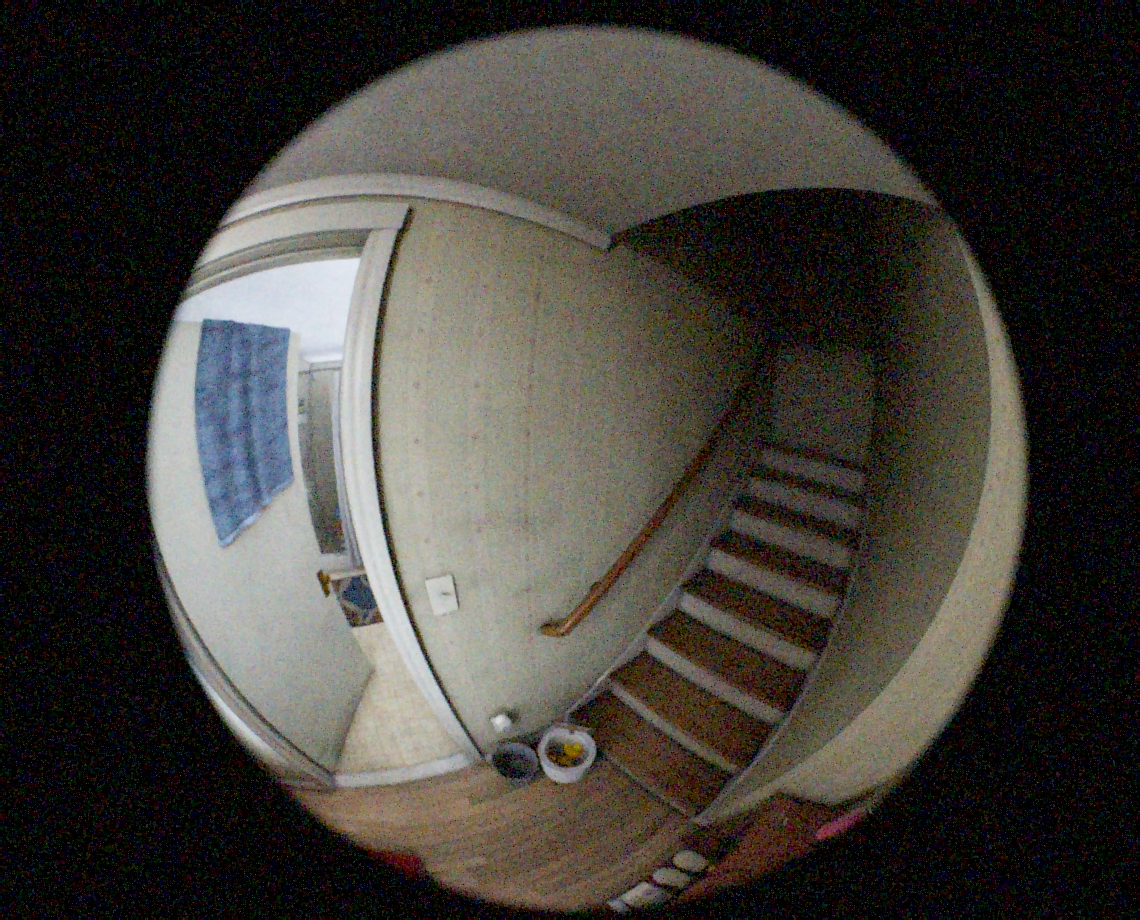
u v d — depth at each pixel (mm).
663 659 1267
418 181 279
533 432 666
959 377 147
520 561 724
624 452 890
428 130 150
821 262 1301
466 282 465
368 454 417
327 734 453
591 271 649
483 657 702
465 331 500
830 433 1621
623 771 837
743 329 1354
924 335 295
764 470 1828
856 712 221
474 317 502
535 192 421
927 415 345
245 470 439
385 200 270
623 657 1239
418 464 504
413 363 449
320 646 741
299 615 664
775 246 1576
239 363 337
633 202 451
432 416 503
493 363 560
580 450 773
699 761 744
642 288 781
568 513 796
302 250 215
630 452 909
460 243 423
